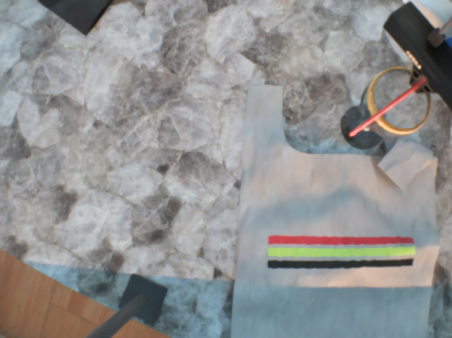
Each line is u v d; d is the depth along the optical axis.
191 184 0.625
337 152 0.626
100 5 0.637
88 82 0.648
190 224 0.619
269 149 0.615
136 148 0.634
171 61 0.649
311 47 0.647
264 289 0.578
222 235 0.616
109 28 0.658
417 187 0.614
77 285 0.611
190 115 0.638
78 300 1.419
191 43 0.651
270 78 0.642
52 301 1.419
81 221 0.622
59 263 0.615
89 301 1.418
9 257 1.441
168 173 0.628
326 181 0.612
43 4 0.665
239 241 0.607
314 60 0.644
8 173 0.634
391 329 0.580
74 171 0.632
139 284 0.598
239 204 0.618
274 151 0.612
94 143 0.636
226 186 0.624
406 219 0.609
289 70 0.643
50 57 0.655
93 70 0.650
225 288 0.606
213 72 0.645
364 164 0.608
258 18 0.654
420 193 0.614
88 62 0.652
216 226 0.617
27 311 1.416
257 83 0.641
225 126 0.634
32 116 0.644
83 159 0.633
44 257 0.617
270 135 0.622
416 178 0.615
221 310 0.603
